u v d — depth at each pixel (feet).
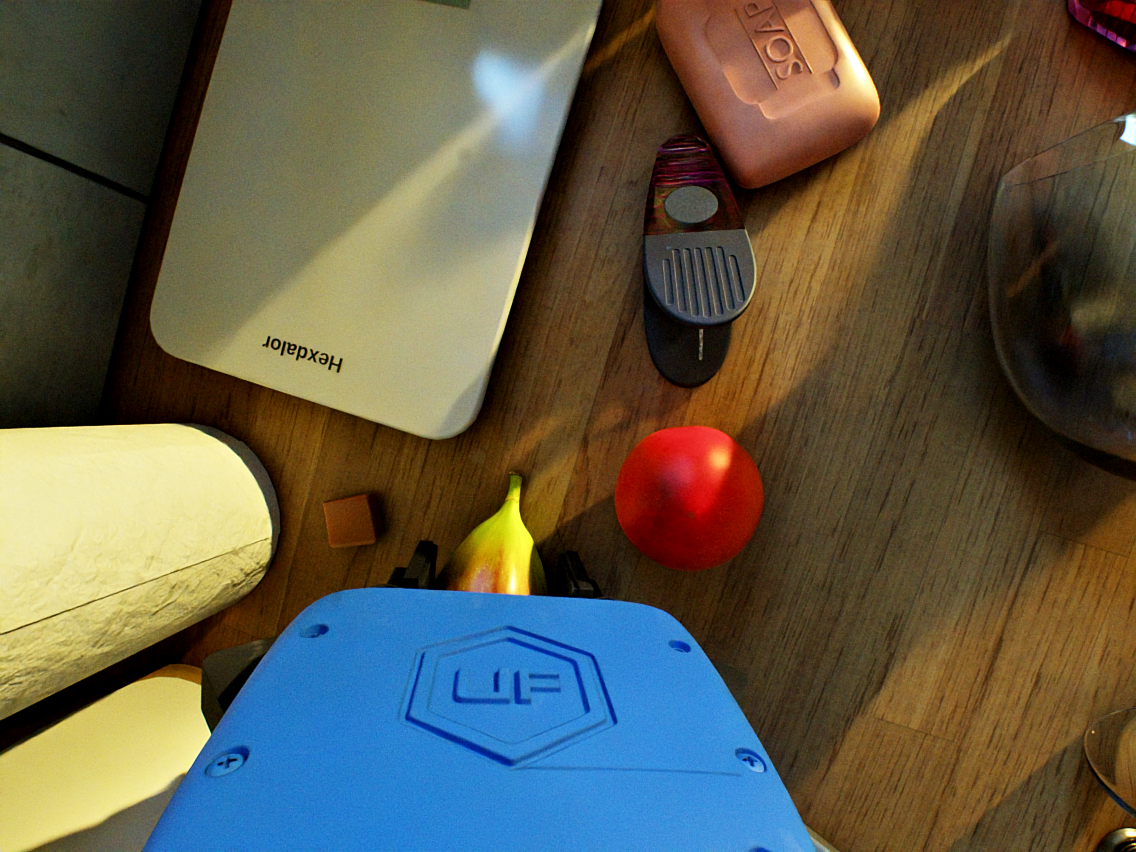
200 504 0.625
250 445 0.769
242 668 0.376
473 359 0.664
